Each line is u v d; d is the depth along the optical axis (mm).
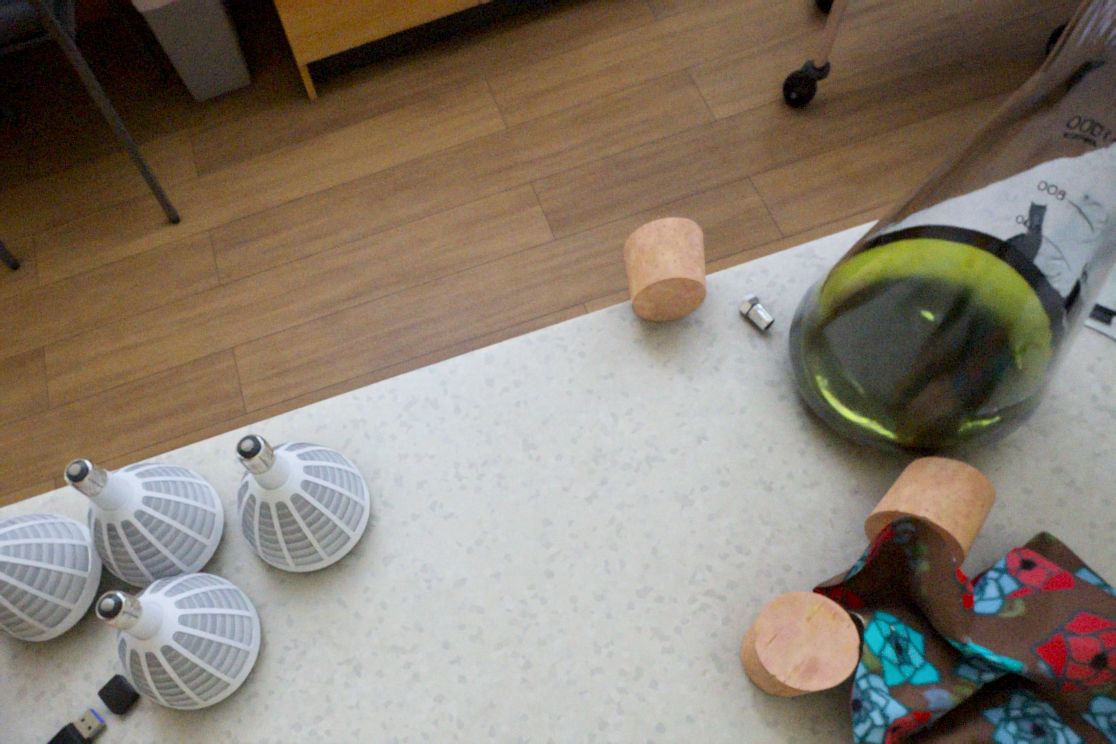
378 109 1761
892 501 341
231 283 1644
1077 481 367
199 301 1640
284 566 394
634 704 360
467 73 1760
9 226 1800
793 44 1653
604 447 407
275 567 410
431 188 1656
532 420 419
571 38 1752
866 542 371
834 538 374
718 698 356
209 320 1618
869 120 1556
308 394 1518
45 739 395
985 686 327
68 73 1961
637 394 415
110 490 359
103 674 403
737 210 1526
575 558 389
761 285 428
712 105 1627
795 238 1484
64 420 1582
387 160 1702
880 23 1639
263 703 386
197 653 355
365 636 390
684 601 374
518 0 1772
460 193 1640
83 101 1915
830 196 1506
